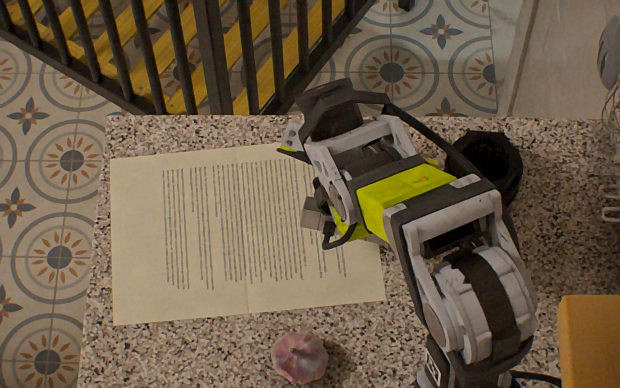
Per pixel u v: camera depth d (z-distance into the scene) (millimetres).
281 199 1286
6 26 2184
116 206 1284
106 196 1291
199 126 1334
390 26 2513
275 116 1339
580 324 591
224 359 1196
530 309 840
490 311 830
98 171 2343
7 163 2355
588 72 1514
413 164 979
